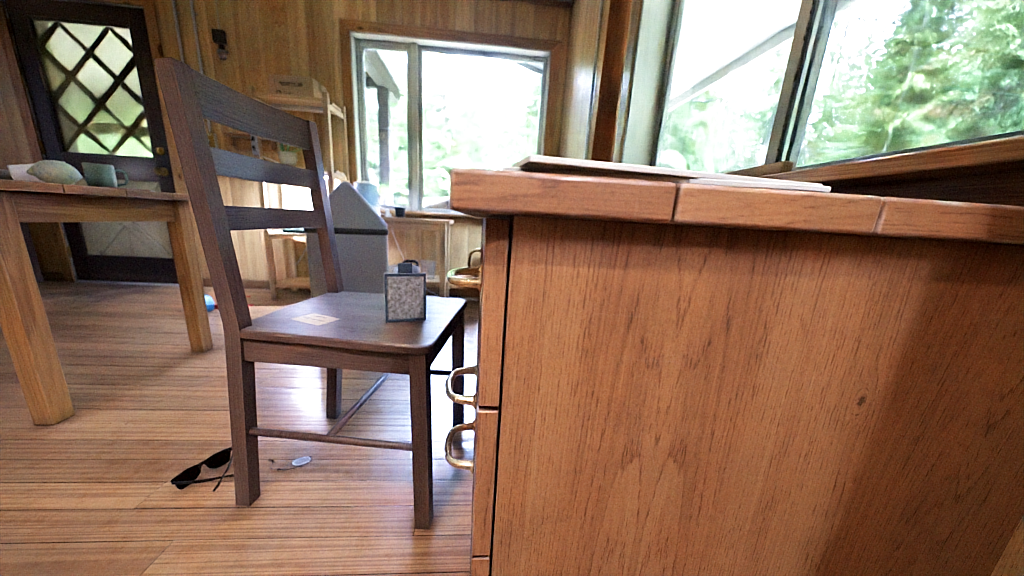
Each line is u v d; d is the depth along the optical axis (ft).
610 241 0.836
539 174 0.726
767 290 0.898
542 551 1.070
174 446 3.250
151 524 2.457
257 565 2.217
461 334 3.488
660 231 0.838
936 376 1.005
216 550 2.297
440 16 8.309
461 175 0.712
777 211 0.779
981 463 1.105
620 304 0.879
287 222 2.848
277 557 2.274
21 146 8.384
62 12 7.789
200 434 3.438
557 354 0.902
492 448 0.968
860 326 0.945
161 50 8.058
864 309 0.932
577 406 0.946
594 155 5.349
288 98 7.549
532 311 0.867
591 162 0.820
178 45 8.091
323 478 2.968
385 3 8.165
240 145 8.669
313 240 5.214
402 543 2.421
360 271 5.650
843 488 1.091
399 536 2.472
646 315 0.892
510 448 0.966
